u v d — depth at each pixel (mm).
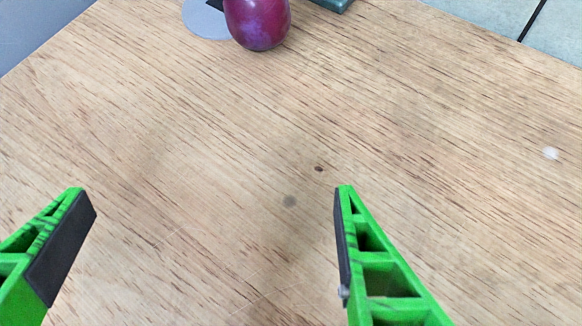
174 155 256
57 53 311
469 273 205
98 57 305
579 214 213
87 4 364
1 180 260
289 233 224
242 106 269
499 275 203
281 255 219
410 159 238
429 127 247
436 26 285
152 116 273
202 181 245
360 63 276
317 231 223
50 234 101
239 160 250
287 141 253
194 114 270
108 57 303
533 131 239
